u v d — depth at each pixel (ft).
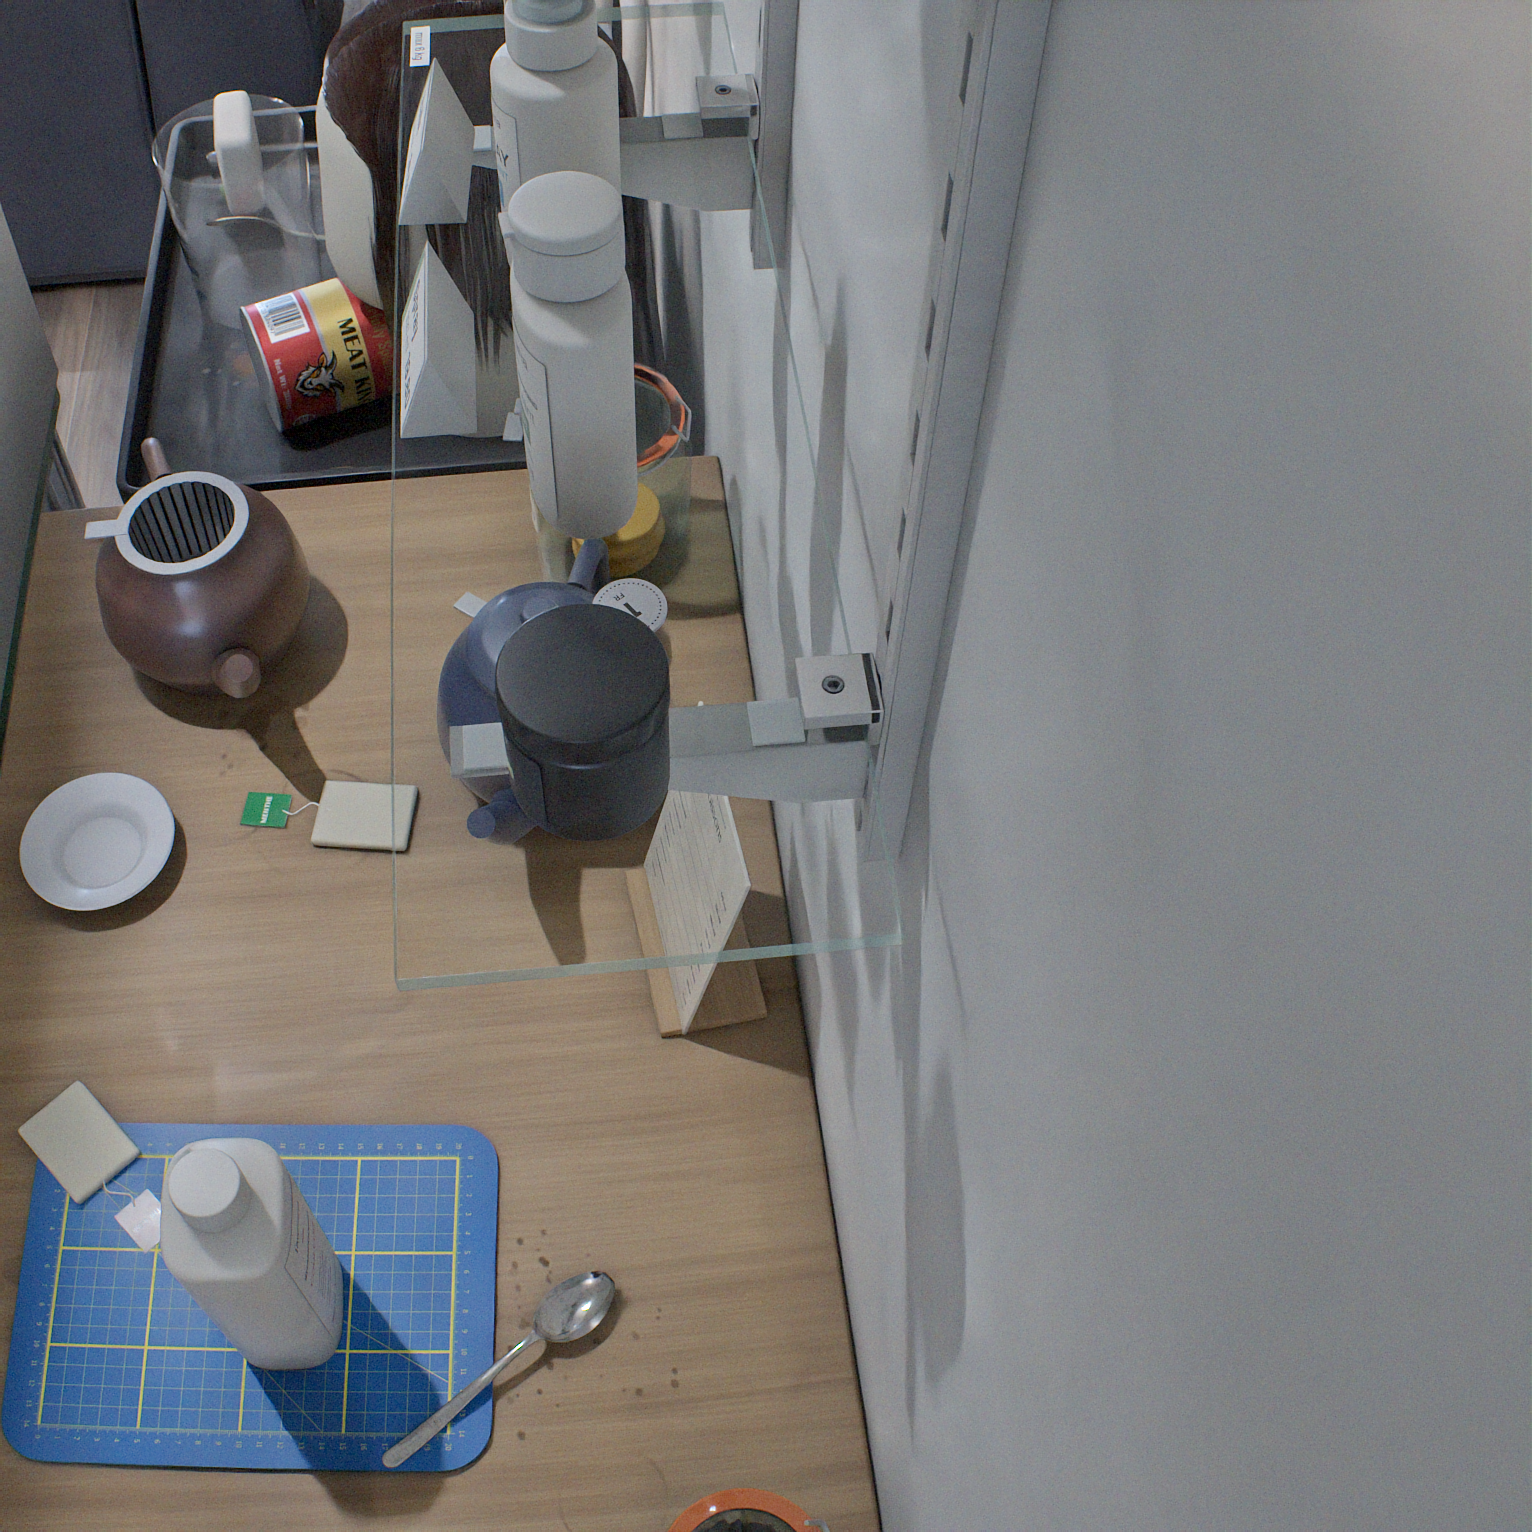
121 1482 2.533
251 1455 2.562
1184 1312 1.043
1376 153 0.667
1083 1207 1.270
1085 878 1.203
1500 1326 0.641
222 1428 2.582
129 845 3.161
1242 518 0.858
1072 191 1.082
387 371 4.009
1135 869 1.086
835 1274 2.786
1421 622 0.676
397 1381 2.643
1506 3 0.554
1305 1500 0.853
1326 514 0.757
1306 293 0.752
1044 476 1.218
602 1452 2.608
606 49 1.872
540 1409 2.641
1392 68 0.643
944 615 1.599
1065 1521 1.385
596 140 1.898
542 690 1.524
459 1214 2.804
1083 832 1.199
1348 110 0.686
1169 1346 1.077
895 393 1.739
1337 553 0.749
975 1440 1.761
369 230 3.574
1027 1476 1.521
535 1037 3.002
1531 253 0.562
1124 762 1.092
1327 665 0.771
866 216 1.805
